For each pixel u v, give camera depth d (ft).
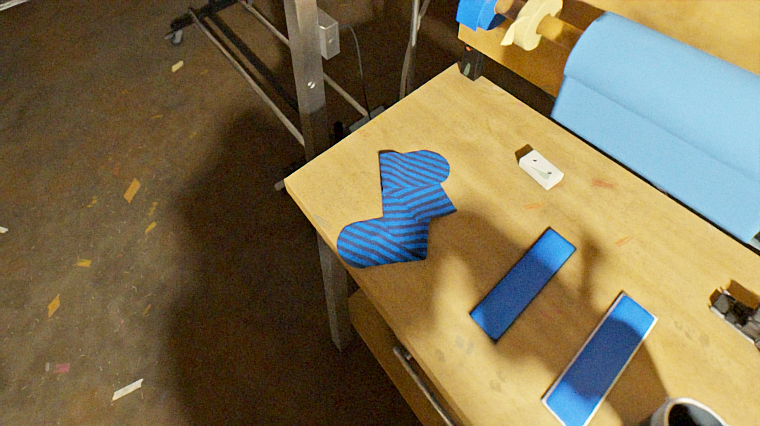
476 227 2.670
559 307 2.311
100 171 6.714
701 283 2.336
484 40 3.283
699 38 2.132
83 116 7.618
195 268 5.478
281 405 4.377
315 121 4.373
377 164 3.066
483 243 2.595
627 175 2.836
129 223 6.018
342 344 4.552
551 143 3.067
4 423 4.462
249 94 7.664
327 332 4.824
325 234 2.737
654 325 2.214
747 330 2.120
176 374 4.652
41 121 7.616
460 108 3.373
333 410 4.312
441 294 2.409
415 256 2.566
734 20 1.991
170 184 6.430
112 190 6.440
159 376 4.652
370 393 4.387
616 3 2.387
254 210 6.001
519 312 2.300
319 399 4.387
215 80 8.006
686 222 2.580
